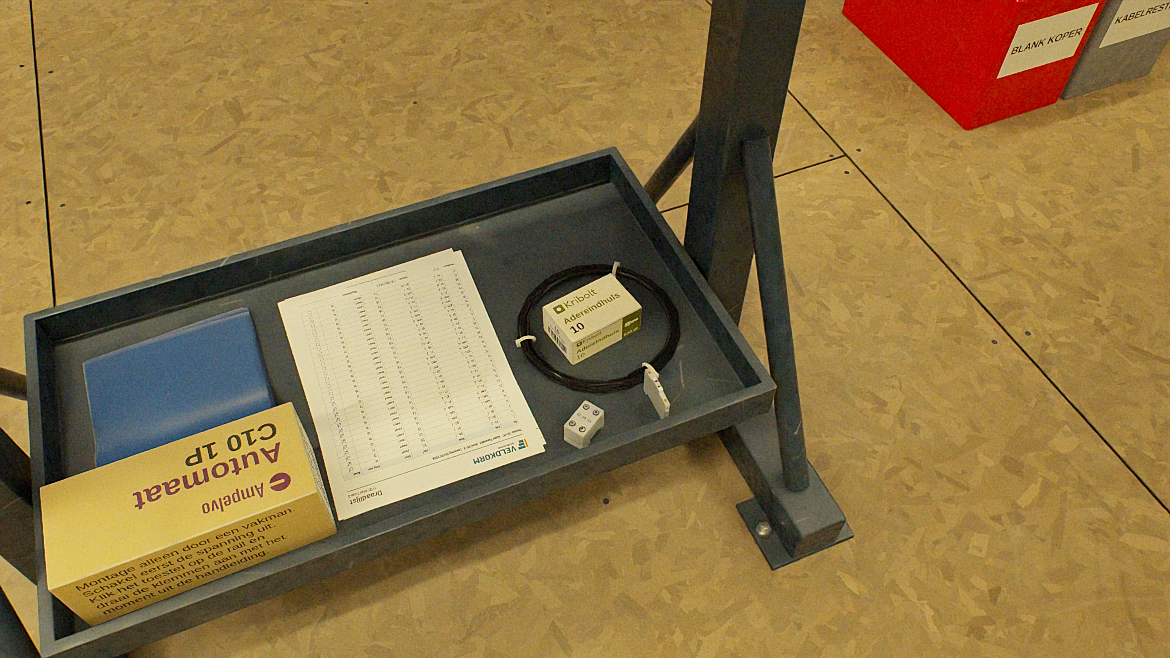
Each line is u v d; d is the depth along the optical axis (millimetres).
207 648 1006
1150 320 1272
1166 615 1015
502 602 1034
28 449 1167
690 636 1007
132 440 913
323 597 1041
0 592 787
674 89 1604
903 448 1151
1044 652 991
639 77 1627
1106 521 1086
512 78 1630
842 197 1431
